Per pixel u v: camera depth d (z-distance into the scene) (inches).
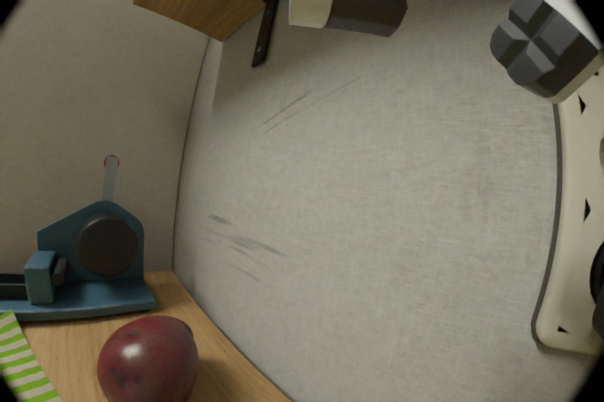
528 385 2.21
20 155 7.87
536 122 2.78
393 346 4.42
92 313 6.78
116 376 3.24
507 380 2.55
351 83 5.86
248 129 9.49
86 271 8.59
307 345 6.20
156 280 12.30
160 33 12.98
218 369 6.46
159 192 15.05
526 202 2.94
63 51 8.52
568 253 2.10
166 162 15.18
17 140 7.58
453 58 3.89
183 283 14.28
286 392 6.61
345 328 5.37
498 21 3.03
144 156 13.96
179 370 3.96
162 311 9.23
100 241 7.81
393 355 4.37
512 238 3.07
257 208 8.49
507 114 3.18
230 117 10.90
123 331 4.24
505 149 3.24
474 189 3.65
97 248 7.72
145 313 8.66
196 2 9.32
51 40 7.65
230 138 10.63
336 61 6.29
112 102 11.77
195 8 9.80
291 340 6.68
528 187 2.92
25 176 8.27
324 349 5.75
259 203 8.42
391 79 5.00
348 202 5.70
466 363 3.24
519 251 2.95
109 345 3.77
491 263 3.30
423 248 4.28
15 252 7.85
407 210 4.61
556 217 2.46
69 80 9.37
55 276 6.08
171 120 15.00
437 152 4.21
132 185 13.58
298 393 6.22
